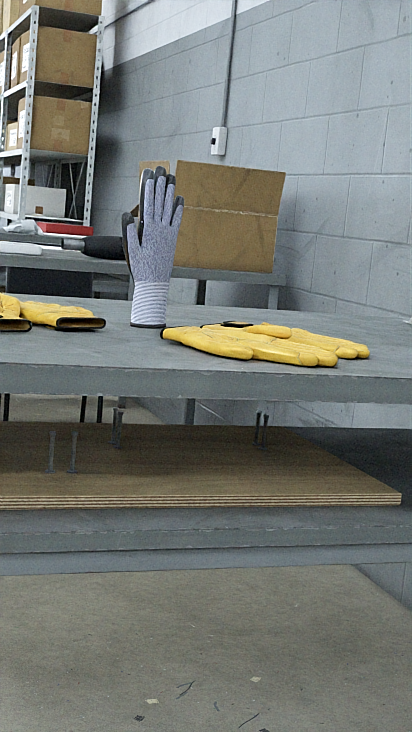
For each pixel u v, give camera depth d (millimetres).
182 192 3313
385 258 3017
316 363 1293
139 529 1218
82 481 1339
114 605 2651
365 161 3157
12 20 6564
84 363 1156
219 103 4424
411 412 2847
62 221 6629
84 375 1146
